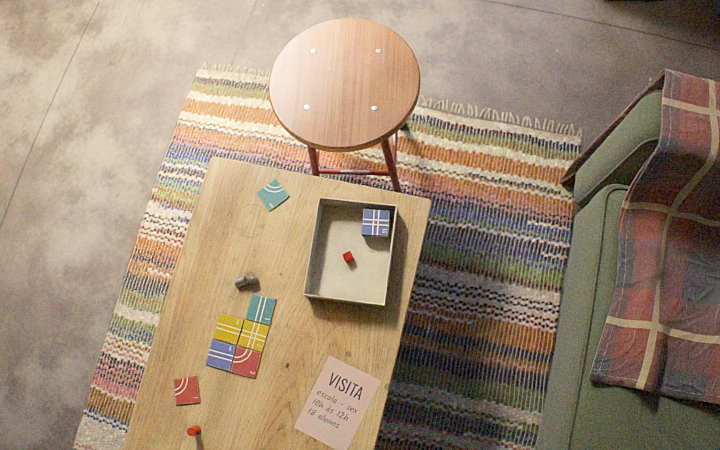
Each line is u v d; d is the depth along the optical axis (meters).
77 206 1.508
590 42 1.499
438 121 1.463
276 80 1.024
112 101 1.603
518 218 1.363
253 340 0.915
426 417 1.245
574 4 1.542
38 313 1.423
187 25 1.658
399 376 1.279
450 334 1.296
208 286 0.954
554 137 1.417
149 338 1.366
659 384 0.811
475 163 1.418
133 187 1.506
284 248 0.960
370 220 0.928
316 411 0.872
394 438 1.238
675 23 1.493
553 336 1.269
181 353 0.923
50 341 1.396
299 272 0.945
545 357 1.256
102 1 1.736
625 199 0.879
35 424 1.330
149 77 1.613
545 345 1.264
